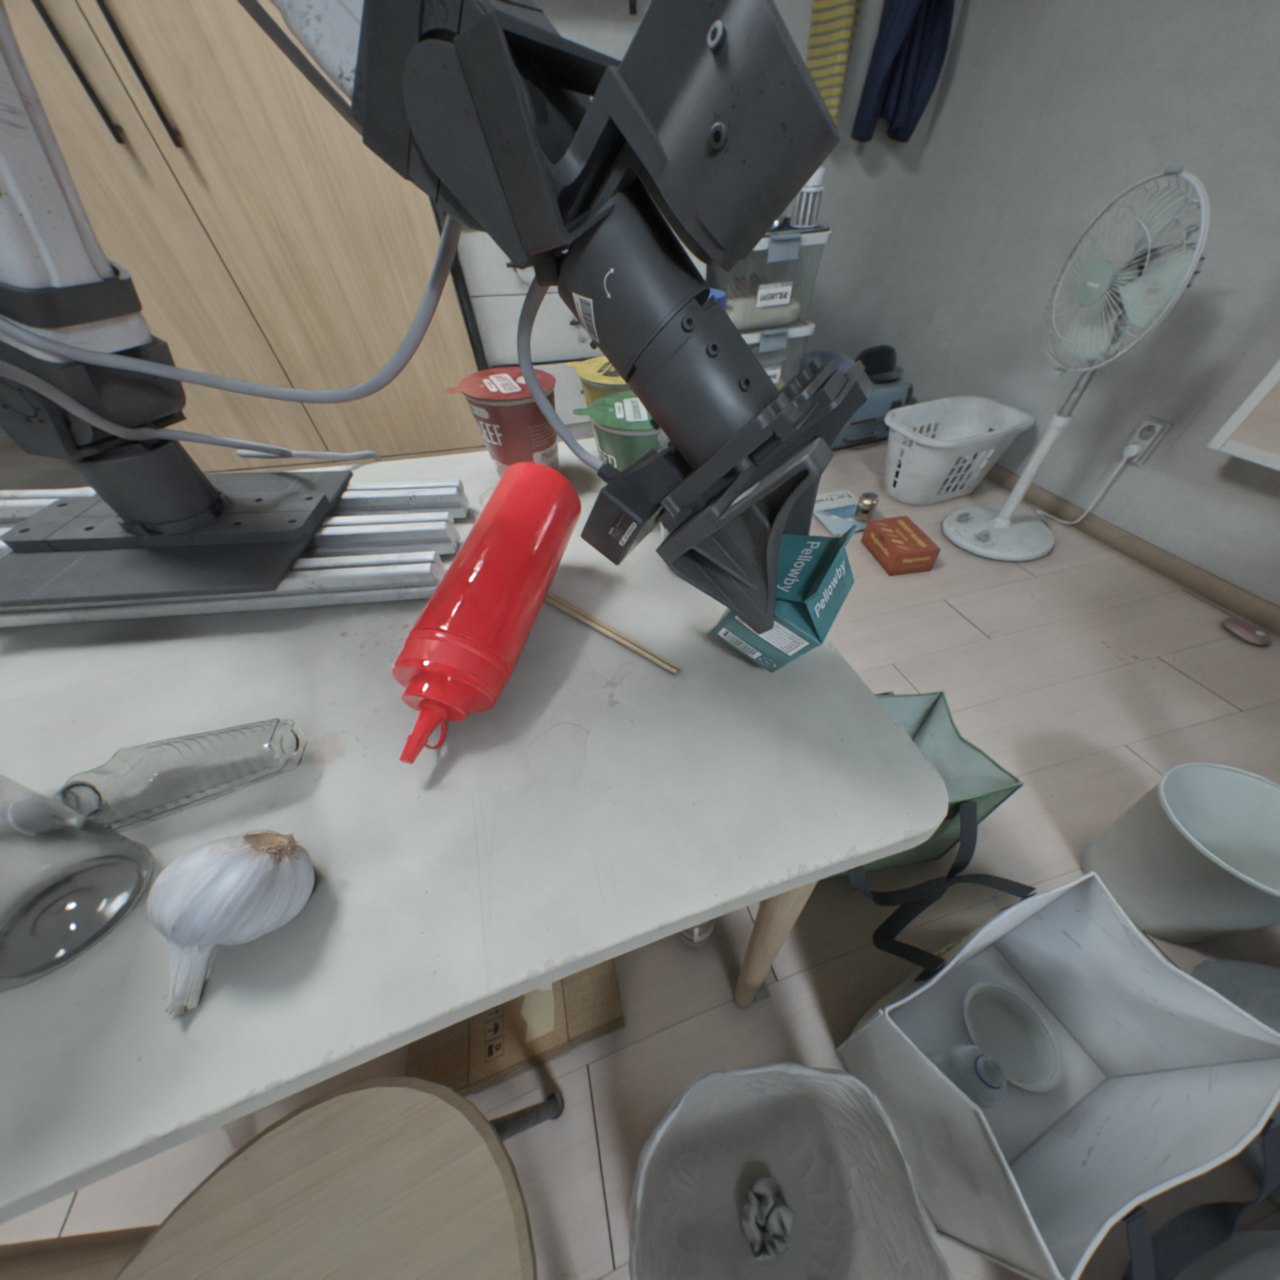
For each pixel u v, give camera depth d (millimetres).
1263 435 1286
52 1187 211
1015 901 945
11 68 270
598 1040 802
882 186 2141
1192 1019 650
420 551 483
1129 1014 728
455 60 184
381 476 611
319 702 366
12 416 356
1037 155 1734
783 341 1860
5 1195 208
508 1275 365
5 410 354
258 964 254
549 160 210
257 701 367
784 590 287
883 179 2127
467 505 548
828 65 1819
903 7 1727
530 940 256
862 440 2248
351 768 327
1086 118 1603
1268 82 1286
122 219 1219
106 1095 225
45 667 392
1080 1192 612
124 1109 222
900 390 2203
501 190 204
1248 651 1386
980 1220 556
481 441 1721
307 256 1327
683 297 227
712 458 243
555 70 206
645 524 305
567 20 1612
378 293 1406
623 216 218
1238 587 1475
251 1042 234
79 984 252
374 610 437
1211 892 786
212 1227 386
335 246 1329
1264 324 1344
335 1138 411
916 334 2282
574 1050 795
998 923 752
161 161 1182
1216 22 1347
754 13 171
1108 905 687
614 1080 771
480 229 219
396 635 415
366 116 204
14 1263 446
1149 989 675
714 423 242
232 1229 384
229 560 419
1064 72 1638
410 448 1672
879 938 767
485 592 334
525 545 364
